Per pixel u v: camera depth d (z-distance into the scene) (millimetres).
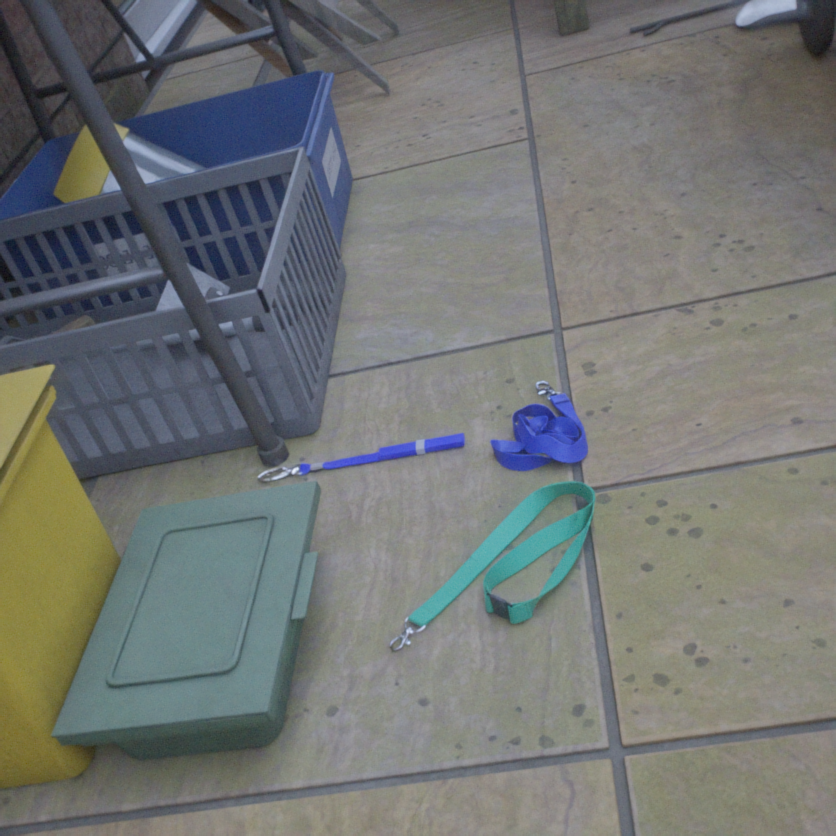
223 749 897
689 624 880
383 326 1397
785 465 997
